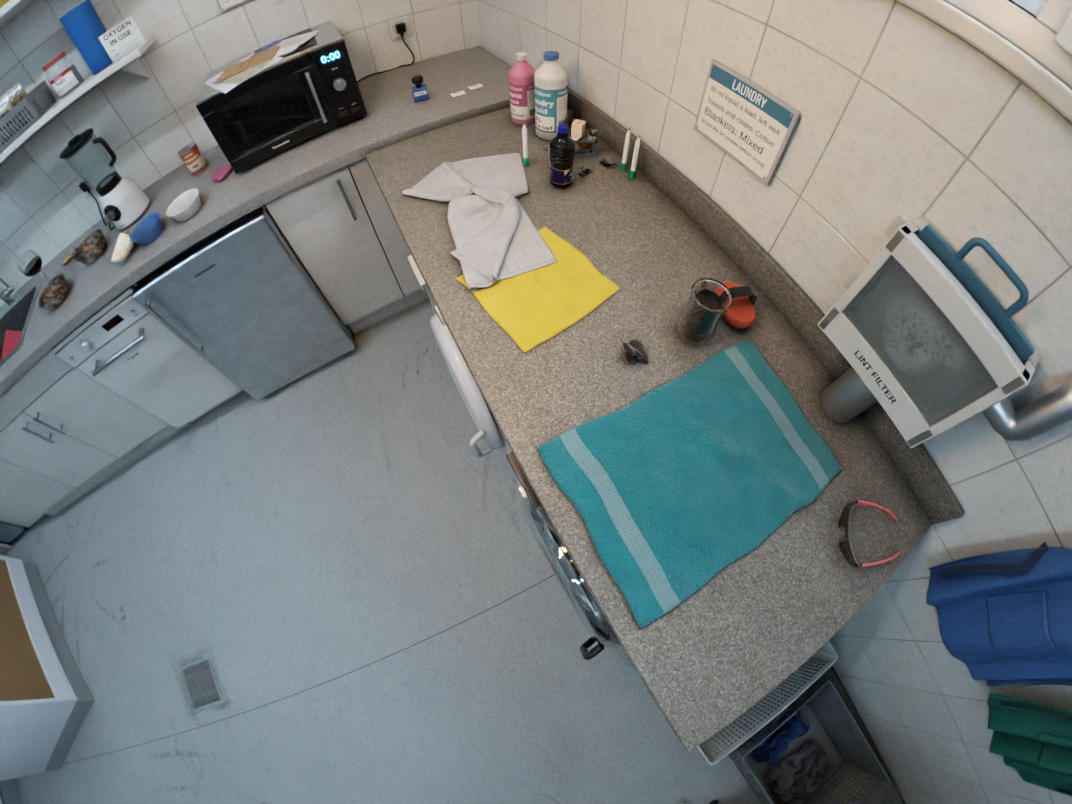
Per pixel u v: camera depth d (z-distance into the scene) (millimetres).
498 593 1376
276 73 849
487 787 1071
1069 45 158
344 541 1442
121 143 907
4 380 732
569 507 636
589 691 1228
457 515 1495
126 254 885
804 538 605
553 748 1139
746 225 796
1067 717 277
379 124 1110
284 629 1282
